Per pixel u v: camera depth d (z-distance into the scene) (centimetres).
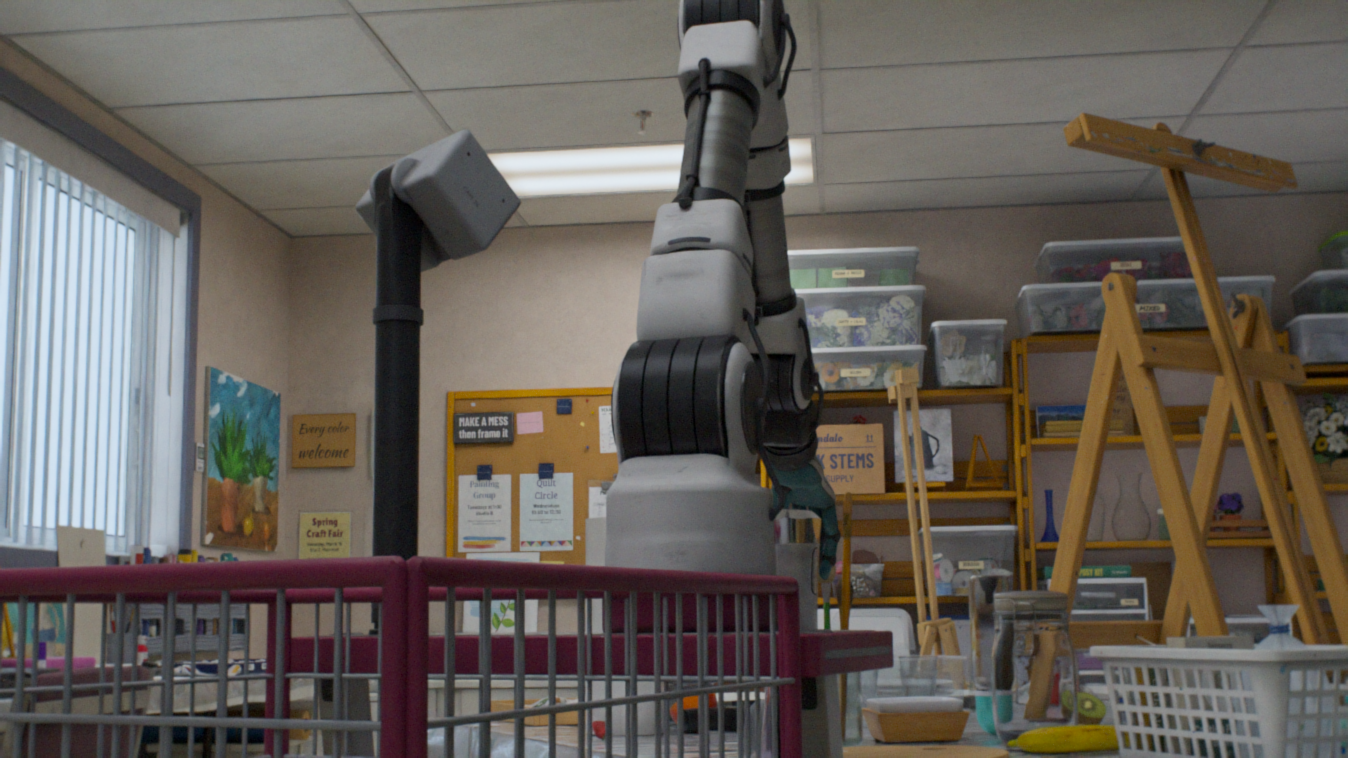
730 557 129.7
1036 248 601.4
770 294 171.1
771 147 165.3
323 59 438.4
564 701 254.5
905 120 498.4
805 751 122.5
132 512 522.7
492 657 130.5
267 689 136.5
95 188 471.9
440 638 133.0
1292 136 518.5
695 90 152.3
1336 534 212.1
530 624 600.8
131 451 505.9
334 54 434.7
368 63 442.2
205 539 542.4
